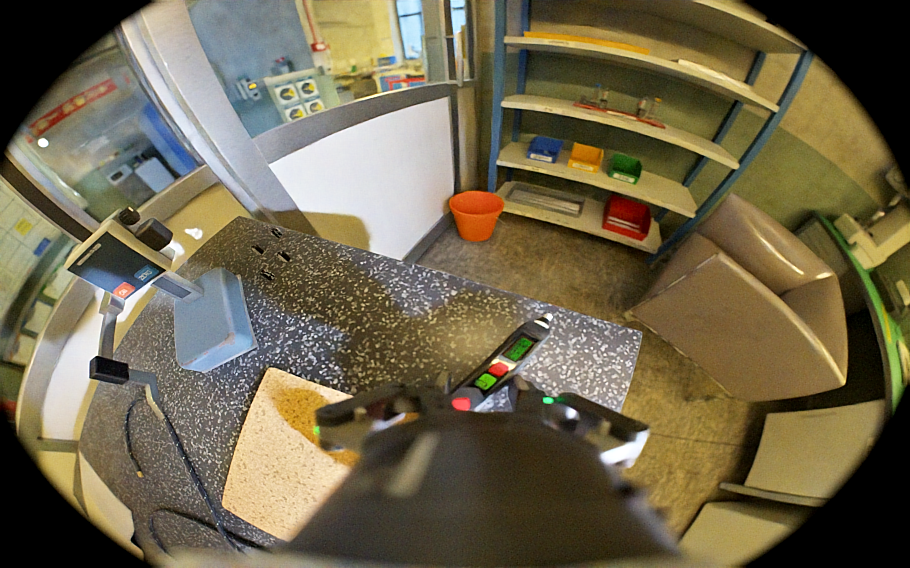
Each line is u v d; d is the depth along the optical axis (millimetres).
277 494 109
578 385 170
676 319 590
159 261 129
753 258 581
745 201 545
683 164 860
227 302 195
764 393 370
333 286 239
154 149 2250
